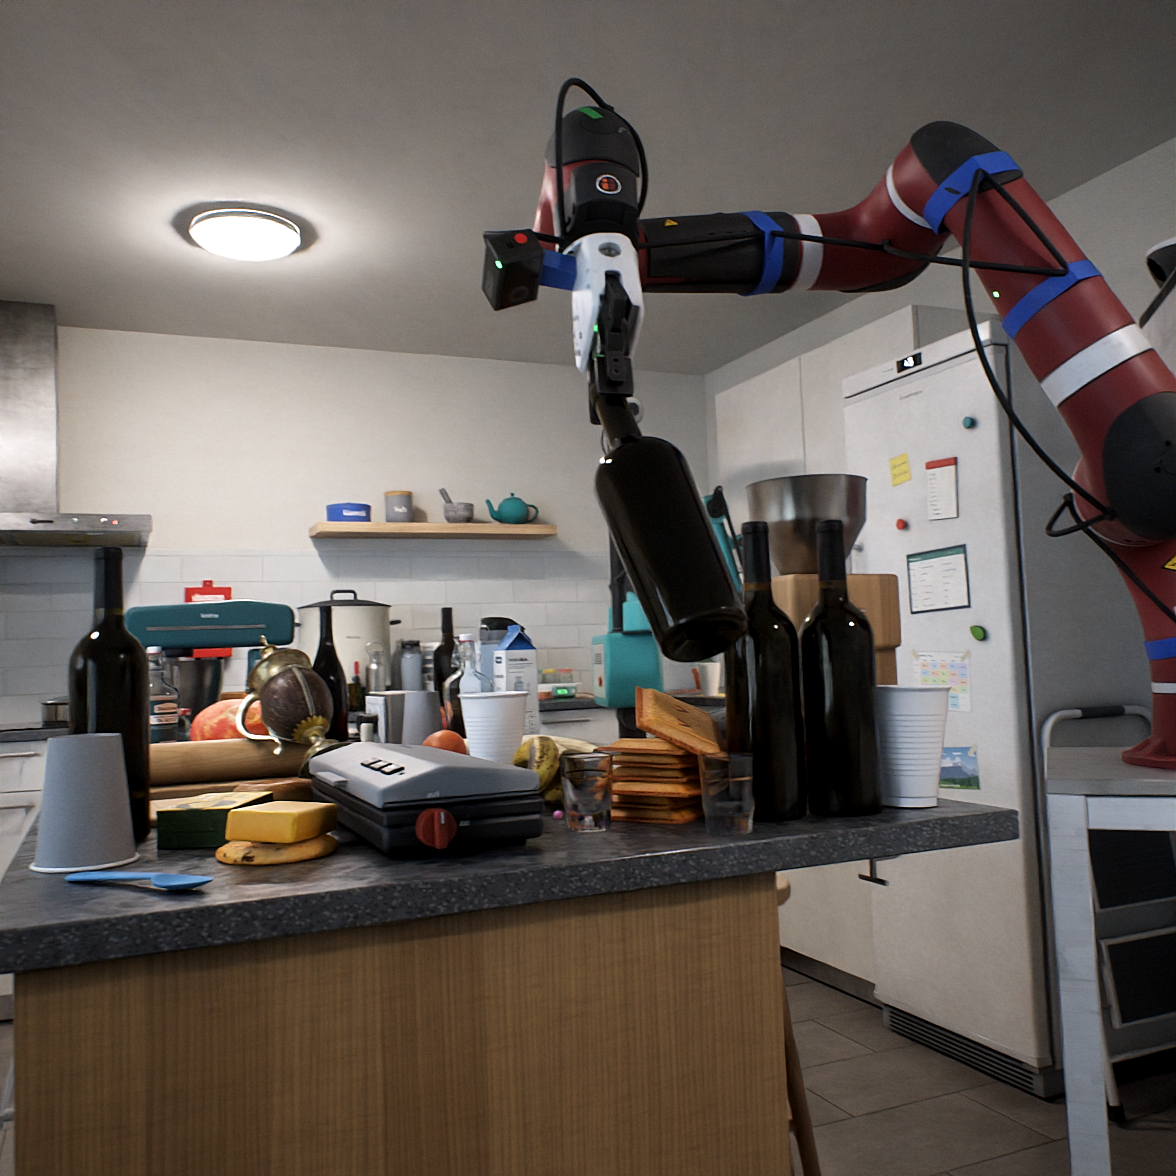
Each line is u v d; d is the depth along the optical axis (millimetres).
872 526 3066
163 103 2543
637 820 1101
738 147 2875
